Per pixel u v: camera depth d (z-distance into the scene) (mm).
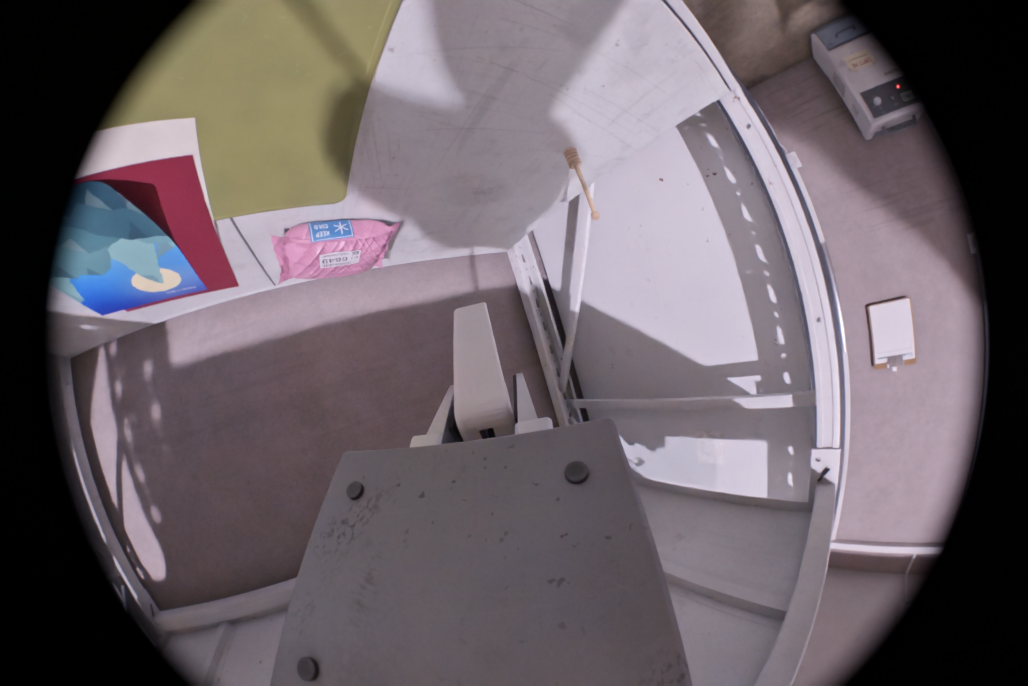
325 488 430
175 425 284
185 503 264
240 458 351
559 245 681
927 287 414
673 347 501
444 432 111
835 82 427
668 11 118
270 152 162
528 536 55
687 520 365
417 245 499
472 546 55
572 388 717
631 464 655
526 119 251
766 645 121
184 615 159
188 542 244
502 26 132
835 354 211
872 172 503
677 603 229
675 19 126
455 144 264
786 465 338
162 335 287
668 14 121
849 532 748
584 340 697
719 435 448
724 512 341
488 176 349
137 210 99
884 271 588
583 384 739
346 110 164
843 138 554
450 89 185
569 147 322
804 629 93
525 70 182
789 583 169
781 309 320
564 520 56
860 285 703
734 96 216
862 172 543
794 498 323
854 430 790
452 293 636
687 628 190
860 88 320
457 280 647
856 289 724
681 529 352
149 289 196
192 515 266
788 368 326
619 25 138
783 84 658
